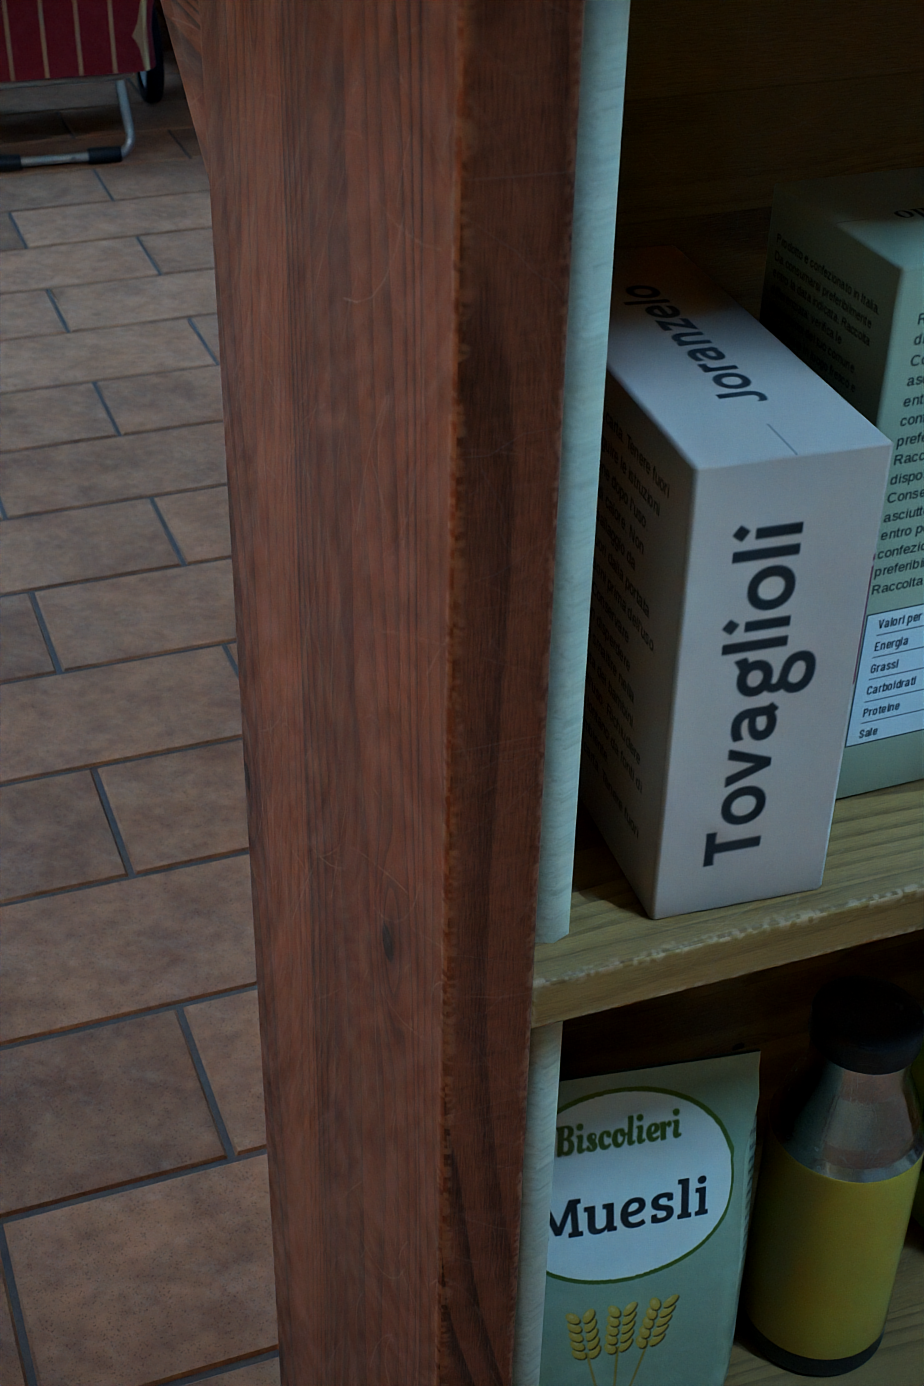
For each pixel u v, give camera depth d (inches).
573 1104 31.41
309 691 25.82
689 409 21.40
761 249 28.98
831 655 22.19
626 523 22.49
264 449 25.68
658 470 21.23
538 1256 26.89
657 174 27.64
